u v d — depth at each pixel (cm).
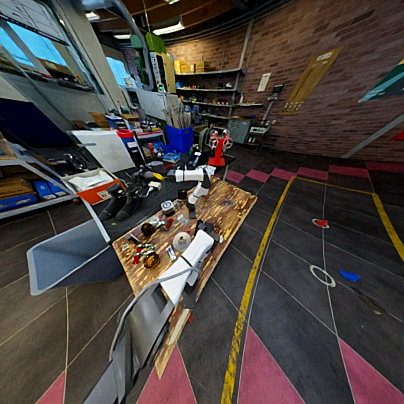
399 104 287.7
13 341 106.4
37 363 98.9
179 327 50.0
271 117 386.8
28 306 116.8
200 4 338.5
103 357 95.8
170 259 66.4
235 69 359.7
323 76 310.3
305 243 156.4
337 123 325.9
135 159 110.7
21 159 150.3
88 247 115.4
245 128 402.4
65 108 435.8
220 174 284.6
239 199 107.0
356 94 300.1
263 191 235.7
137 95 397.4
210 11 373.3
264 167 316.4
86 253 117.0
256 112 405.0
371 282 135.4
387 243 166.9
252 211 193.3
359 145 325.3
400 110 289.7
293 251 147.5
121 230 81.1
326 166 314.7
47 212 185.3
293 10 308.0
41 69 394.2
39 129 328.0
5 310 117.4
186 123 169.3
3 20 360.2
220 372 91.2
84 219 175.3
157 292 24.4
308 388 92.9
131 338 23.4
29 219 177.2
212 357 93.8
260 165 325.5
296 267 135.3
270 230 167.1
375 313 120.5
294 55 321.6
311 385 93.7
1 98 296.3
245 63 376.6
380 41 274.4
